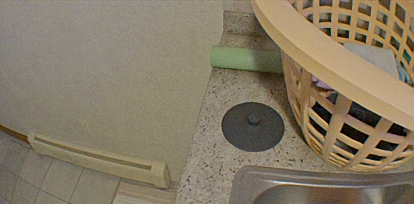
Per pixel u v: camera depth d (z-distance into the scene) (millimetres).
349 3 579
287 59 348
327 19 632
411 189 365
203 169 450
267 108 530
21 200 1297
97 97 1066
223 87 580
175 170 1351
